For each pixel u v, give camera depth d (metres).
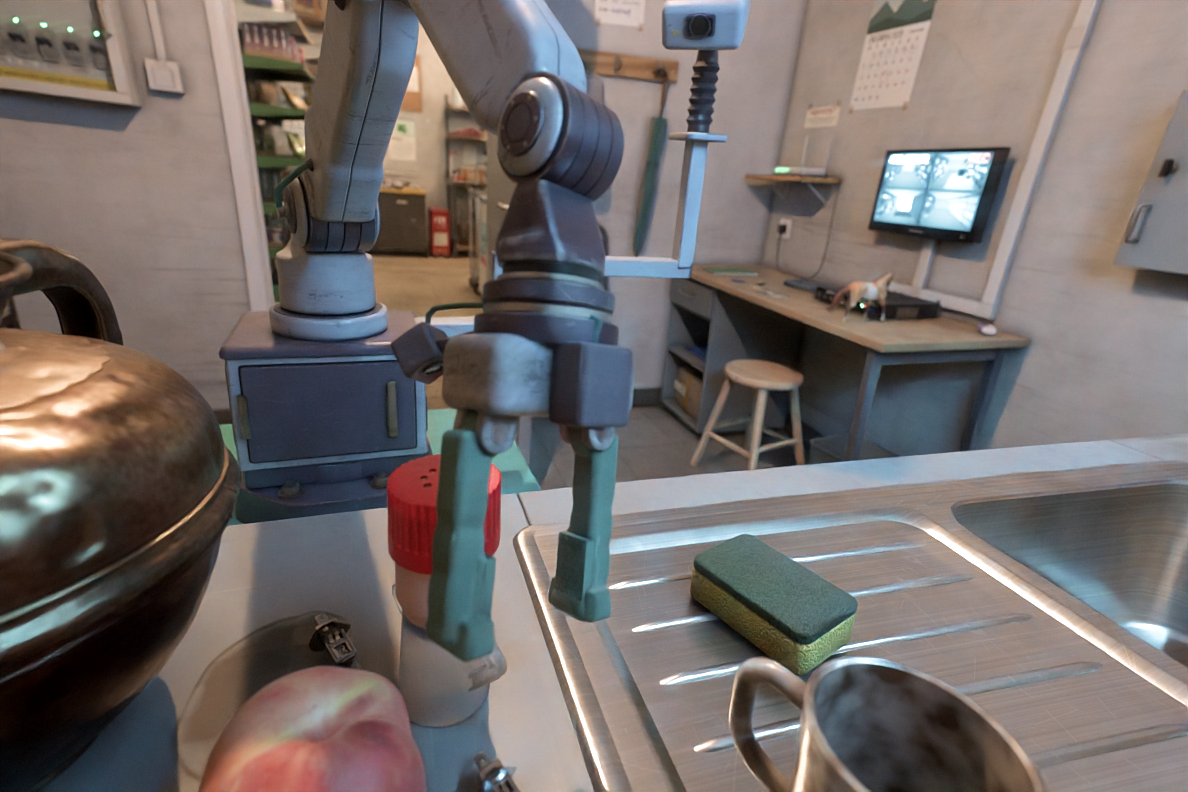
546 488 2.316
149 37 2.138
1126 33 1.671
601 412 0.262
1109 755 0.371
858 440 1.859
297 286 0.675
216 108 2.245
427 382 0.343
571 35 2.515
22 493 0.230
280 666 0.375
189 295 2.404
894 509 0.598
